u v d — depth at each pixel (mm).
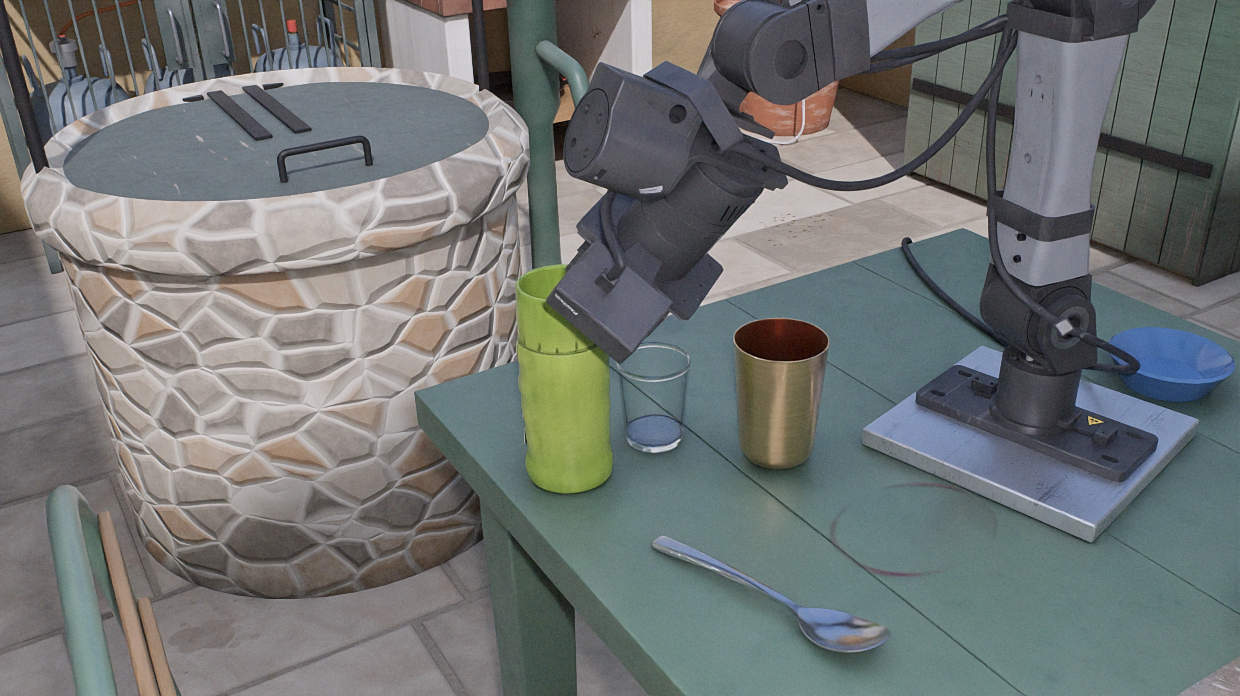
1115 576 824
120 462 2025
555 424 901
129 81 3556
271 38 3730
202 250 1621
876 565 842
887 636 744
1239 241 2974
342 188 1666
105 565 779
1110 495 882
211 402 1782
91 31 3445
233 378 1756
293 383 1766
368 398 1819
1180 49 2800
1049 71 806
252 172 1811
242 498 1866
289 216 1630
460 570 2021
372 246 1681
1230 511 888
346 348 1765
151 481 1934
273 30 3724
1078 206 848
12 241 3479
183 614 1938
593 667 1798
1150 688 727
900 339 1158
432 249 1786
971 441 955
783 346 963
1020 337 896
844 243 3282
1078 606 797
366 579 1971
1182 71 2810
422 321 1821
